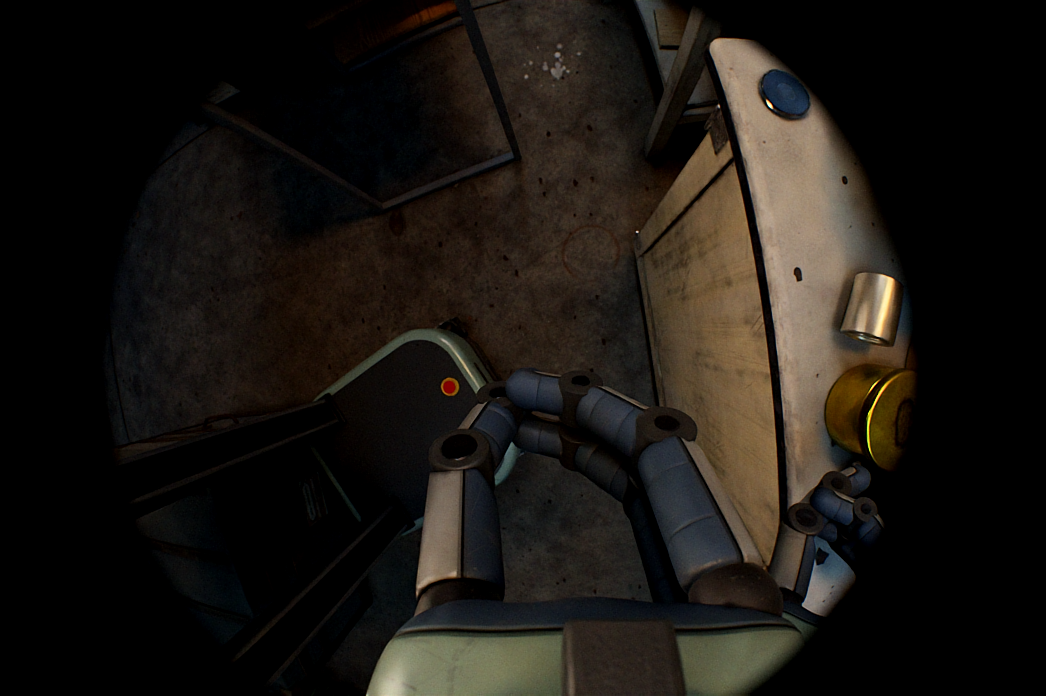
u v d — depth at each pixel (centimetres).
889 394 19.7
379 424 96.8
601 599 6.4
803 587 15.2
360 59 113.5
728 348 47.0
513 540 121.5
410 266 117.9
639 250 87.4
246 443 68.5
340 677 145.2
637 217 103.9
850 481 18.2
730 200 38.2
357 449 98.9
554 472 116.4
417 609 7.7
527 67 104.4
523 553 121.4
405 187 115.5
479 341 116.4
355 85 114.9
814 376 25.1
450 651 5.6
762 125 23.8
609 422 11.4
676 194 53.4
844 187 23.1
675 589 8.5
